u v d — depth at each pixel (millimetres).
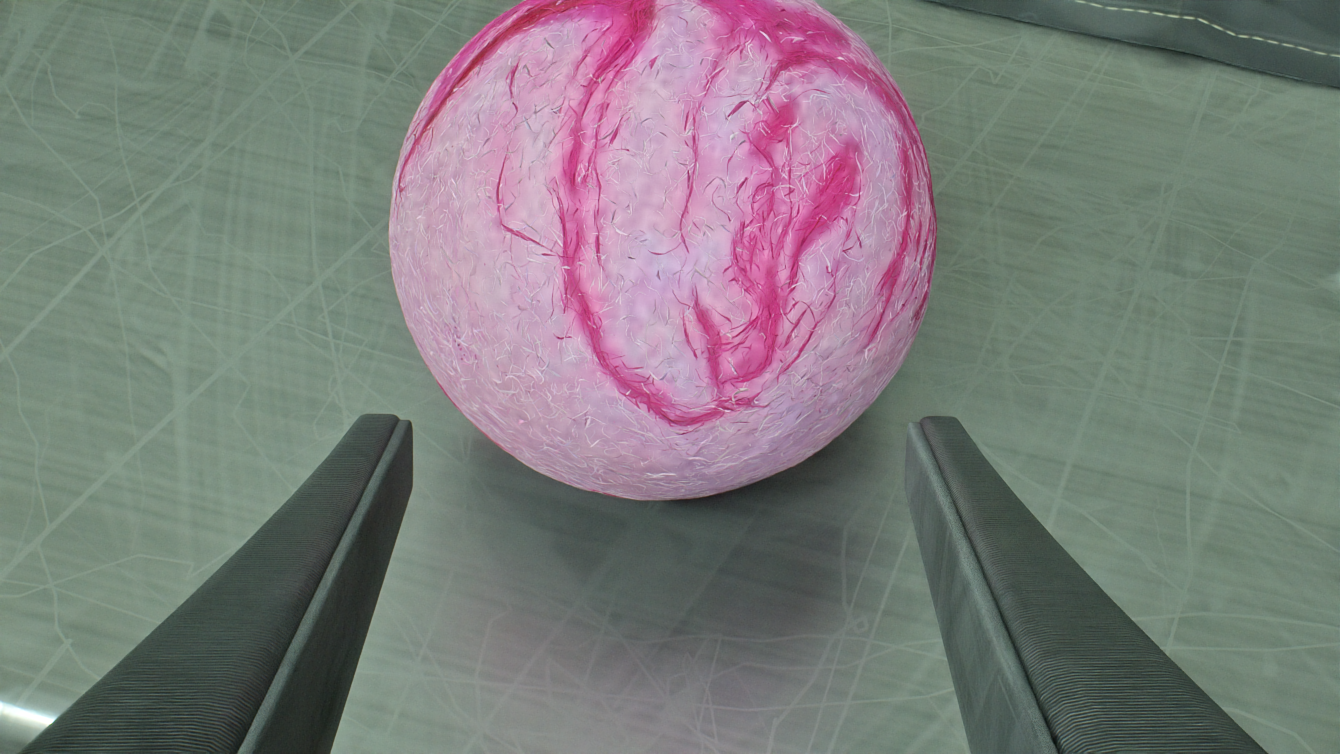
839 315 206
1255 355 270
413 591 227
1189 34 326
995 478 145
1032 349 267
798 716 218
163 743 97
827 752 215
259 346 255
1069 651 113
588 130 199
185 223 272
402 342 258
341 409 248
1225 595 237
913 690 222
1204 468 252
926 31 323
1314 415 262
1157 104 313
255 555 123
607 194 197
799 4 220
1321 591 238
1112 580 237
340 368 253
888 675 223
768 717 218
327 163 284
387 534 143
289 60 303
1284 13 335
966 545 132
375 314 261
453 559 231
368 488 139
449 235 204
